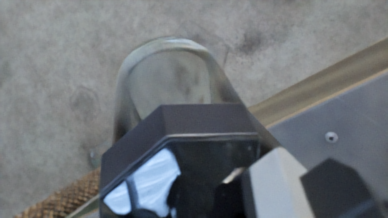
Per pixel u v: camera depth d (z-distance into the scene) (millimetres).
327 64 1182
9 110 1734
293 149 352
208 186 65
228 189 65
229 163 67
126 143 76
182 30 1339
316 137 341
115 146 78
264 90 1273
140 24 1396
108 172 73
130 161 70
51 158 1701
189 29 1328
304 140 346
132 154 71
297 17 1186
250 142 69
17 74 1671
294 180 51
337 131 334
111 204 69
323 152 342
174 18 1341
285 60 1226
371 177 331
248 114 77
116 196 68
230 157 67
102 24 1458
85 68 1531
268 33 1229
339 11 1139
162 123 71
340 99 327
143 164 67
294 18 1190
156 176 66
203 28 1308
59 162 1688
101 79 1513
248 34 1254
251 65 1271
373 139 324
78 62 1537
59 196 1177
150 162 67
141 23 1394
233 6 1254
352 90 322
